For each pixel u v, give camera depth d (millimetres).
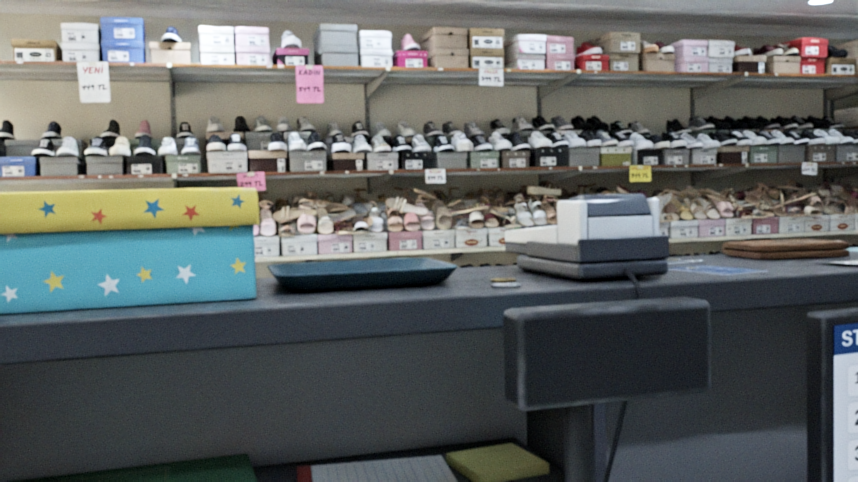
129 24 4447
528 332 570
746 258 969
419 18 5460
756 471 1015
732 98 6160
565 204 773
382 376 880
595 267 743
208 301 683
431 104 5531
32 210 637
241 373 840
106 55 4416
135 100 5023
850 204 5716
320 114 5332
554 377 577
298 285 723
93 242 654
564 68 5153
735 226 5402
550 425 829
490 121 5650
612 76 5352
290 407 855
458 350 902
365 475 783
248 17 5172
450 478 768
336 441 870
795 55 5603
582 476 600
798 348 1023
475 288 731
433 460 822
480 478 772
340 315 653
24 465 788
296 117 5291
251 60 4622
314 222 4700
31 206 637
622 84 5697
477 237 4923
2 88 4822
